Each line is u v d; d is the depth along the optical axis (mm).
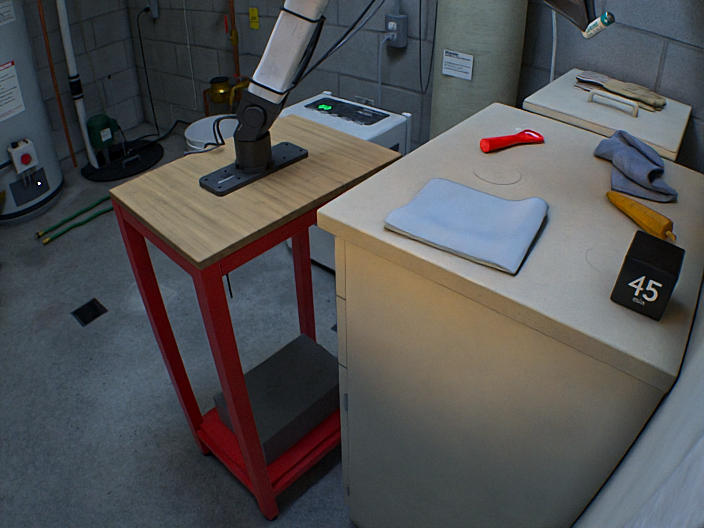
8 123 2041
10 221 2308
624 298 502
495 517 773
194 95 2781
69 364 1596
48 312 1800
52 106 2700
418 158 777
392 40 1736
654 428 432
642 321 489
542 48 1464
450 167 754
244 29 2265
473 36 1264
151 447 1359
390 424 832
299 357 1318
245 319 1787
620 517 356
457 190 686
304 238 1267
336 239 690
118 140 3073
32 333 1706
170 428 1416
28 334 1700
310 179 862
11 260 2070
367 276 684
